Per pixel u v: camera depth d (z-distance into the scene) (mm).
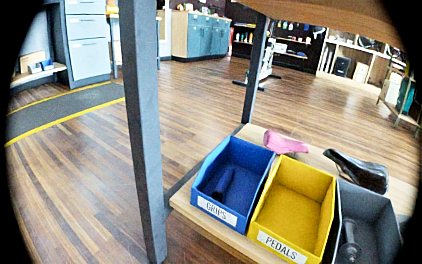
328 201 472
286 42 4605
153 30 319
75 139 1142
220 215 471
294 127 1646
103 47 2089
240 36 5163
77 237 627
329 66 4239
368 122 2038
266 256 414
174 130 1374
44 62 1737
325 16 472
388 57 3318
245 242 440
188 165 1052
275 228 475
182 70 3136
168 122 1472
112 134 1240
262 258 410
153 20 312
